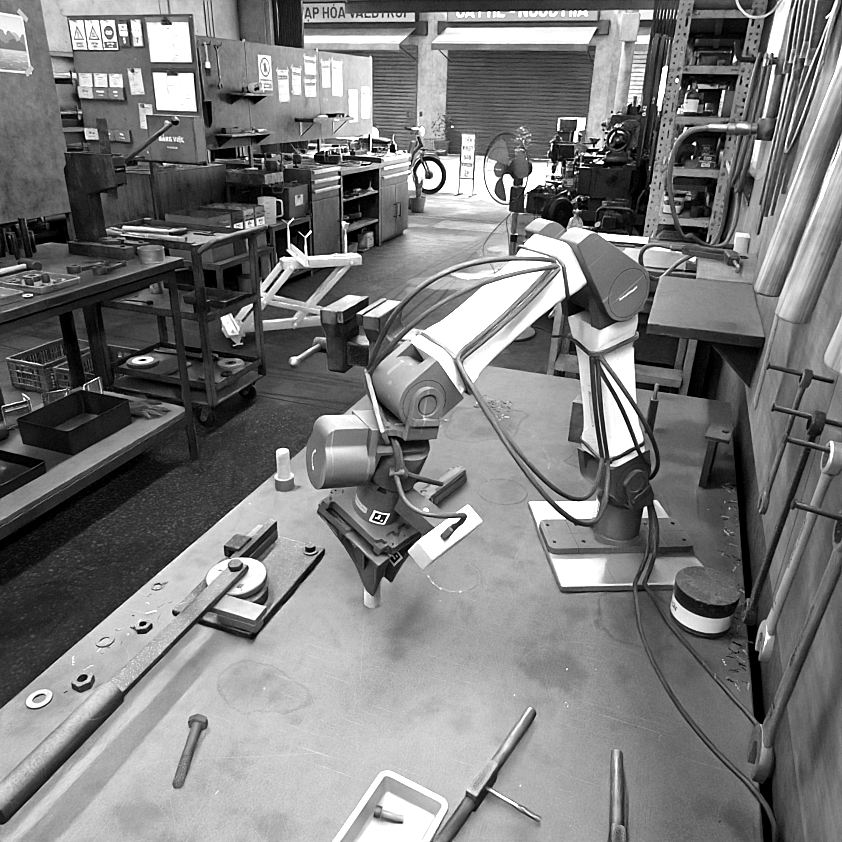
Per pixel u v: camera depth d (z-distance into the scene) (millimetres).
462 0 9239
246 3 8568
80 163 2482
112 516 2542
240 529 989
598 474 816
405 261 6512
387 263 6417
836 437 539
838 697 429
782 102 1106
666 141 2778
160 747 660
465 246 7223
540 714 706
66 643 1959
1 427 2534
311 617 828
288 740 670
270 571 889
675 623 833
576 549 932
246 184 5166
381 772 621
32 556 2316
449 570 915
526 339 4483
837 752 413
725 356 1088
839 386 558
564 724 695
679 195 3002
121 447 2524
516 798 621
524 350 4310
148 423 2709
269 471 2869
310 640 793
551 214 5307
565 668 763
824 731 443
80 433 2467
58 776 630
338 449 679
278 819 597
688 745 676
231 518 1014
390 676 747
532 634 810
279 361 4034
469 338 693
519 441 1262
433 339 700
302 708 705
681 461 1207
